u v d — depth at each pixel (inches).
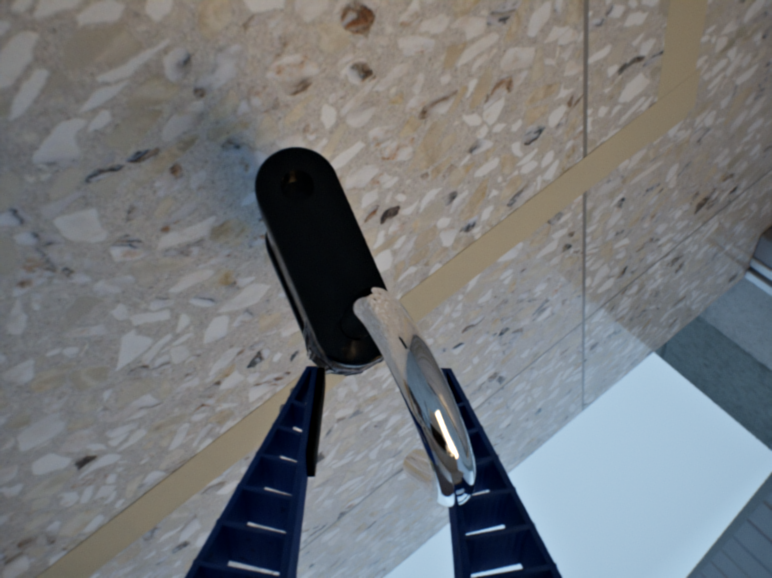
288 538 5.16
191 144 8.91
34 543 12.27
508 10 10.77
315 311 6.35
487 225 14.48
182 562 16.00
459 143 12.17
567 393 25.23
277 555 5.32
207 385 12.32
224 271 10.74
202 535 15.74
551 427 26.80
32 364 9.67
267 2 8.27
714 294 28.49
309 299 6.36
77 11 7.08
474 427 6.32
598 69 13.24
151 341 10.77
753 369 43.75
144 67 7.88
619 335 24.49
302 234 6.44
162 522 14.37
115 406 11.24
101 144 8.17
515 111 12.54
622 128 15.21
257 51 8.61
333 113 10.00
